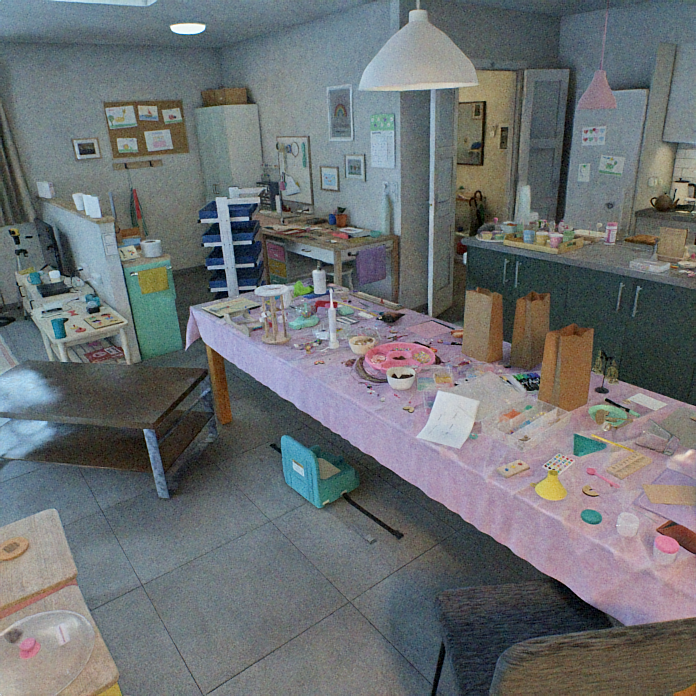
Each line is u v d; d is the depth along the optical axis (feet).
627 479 4.934
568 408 6.060
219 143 19.563
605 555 4.222
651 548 4.142
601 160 14.938
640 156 14.293
